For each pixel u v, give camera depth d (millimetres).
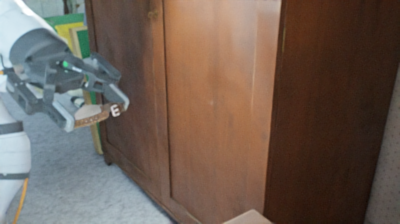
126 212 1978
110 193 2112
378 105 1447
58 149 2508
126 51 1764
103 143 2285
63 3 3407
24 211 1989
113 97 575
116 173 2274
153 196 1927
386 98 1461
